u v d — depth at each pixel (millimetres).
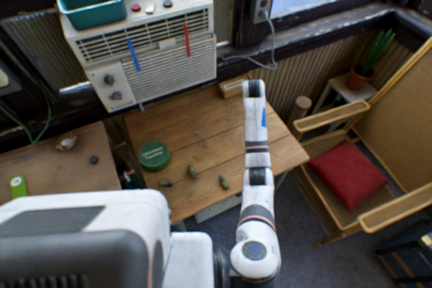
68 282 171
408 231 1480
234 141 1087
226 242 1561
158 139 1086
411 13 1328
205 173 1002
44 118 913
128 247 180
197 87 1196
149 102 1131
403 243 1261
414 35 1336
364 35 1529
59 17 767
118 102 904
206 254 400
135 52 800
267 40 1182
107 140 974
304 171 1371
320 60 1528
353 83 1598
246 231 500
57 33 808
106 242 179
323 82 1775
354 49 1604
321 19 1284
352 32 1412
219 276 410
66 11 683
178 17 770
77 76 950
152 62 833
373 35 1573
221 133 1109
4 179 867
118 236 184
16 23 734
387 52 1530
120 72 808
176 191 959
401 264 1322
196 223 1621
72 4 715
